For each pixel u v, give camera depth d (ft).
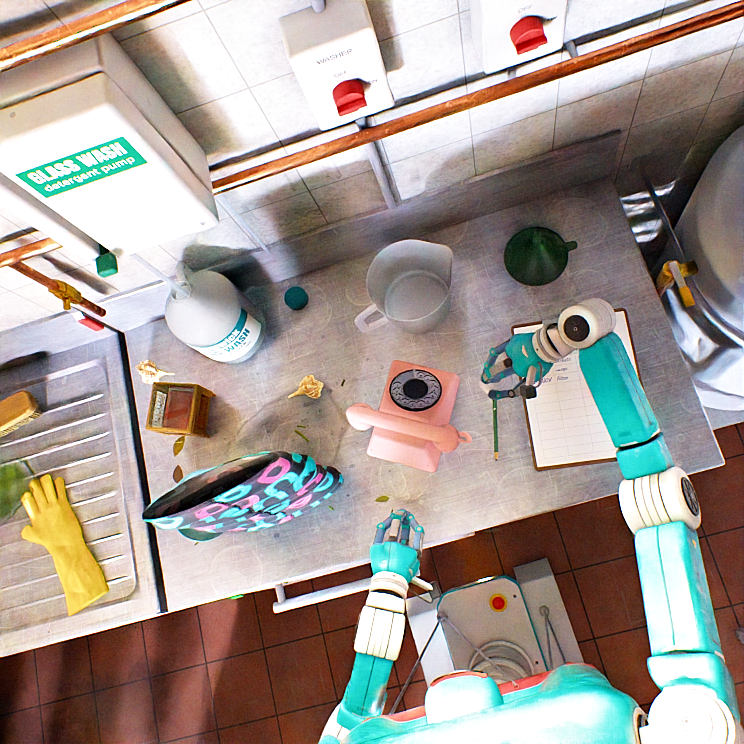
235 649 7.457
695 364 5.321
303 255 4.824
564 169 4.586
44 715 7.680
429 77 3.438
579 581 6.973
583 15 3.291
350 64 2.909
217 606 7.605
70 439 5.163
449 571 7.233
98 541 4.920
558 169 4.566
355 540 4.564
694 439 4.317
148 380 5.088
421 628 6.736
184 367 5.102
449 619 6.374
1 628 4.909
